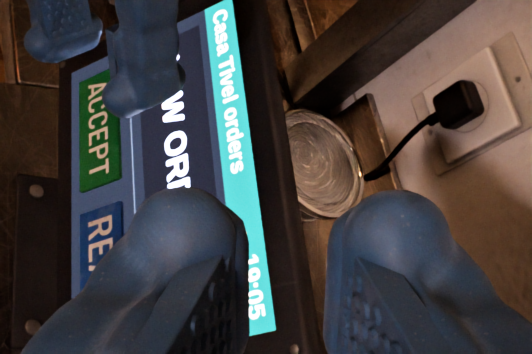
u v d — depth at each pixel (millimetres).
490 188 581
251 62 364
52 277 478
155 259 96
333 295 107
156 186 369
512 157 564
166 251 96
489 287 95
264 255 320
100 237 376
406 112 668
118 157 390
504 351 80
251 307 314
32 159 515
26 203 490
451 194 617
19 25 560
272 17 771
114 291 94
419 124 614
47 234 489
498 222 573
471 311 88
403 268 94
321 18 770
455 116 571
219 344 103
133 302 90
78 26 305
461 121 575
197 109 372
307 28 762
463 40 612
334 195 526
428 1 581
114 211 377
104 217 380
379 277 93
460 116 568
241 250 104
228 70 371
